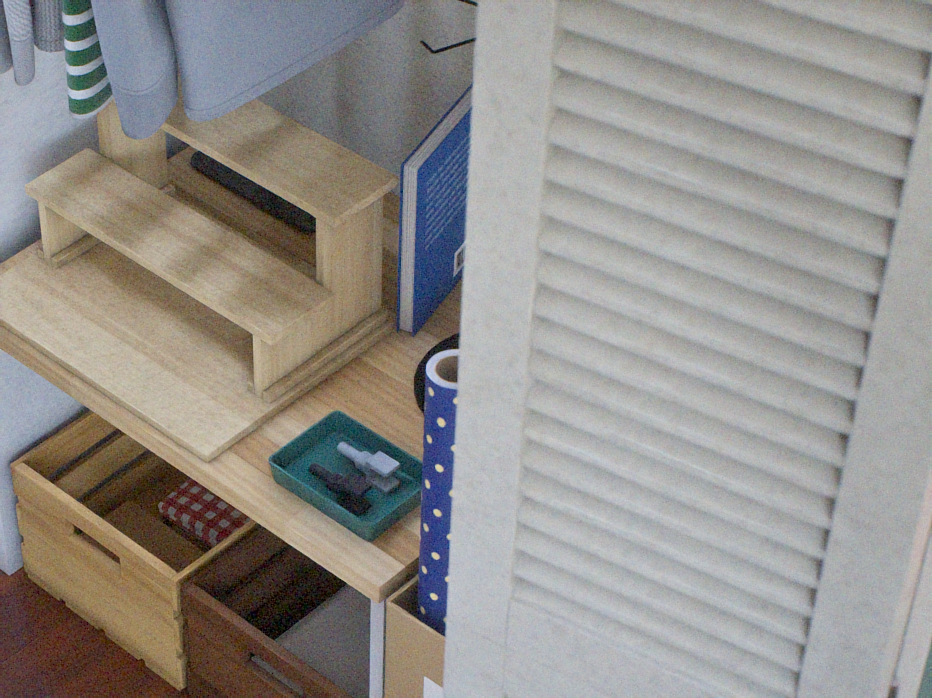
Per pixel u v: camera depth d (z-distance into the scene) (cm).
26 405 293.8
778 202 132.2
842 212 130.6
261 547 285.5
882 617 145.8
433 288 266.5
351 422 253.0
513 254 145.9
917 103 123.9
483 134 141.5
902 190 127.4
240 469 252.6
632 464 151.7
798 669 153.5
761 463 144.4
